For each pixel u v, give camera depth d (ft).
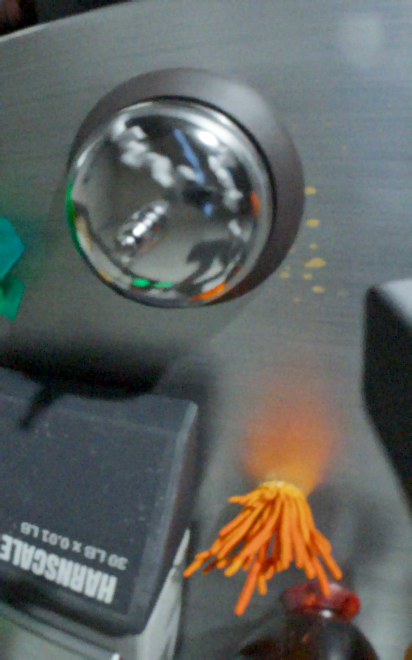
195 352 0.742
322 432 0.651
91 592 0.686
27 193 0.802
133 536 0.672
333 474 0.665
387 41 0.387
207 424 0.787
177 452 0.668
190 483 0.748
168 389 0.807
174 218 0.484
